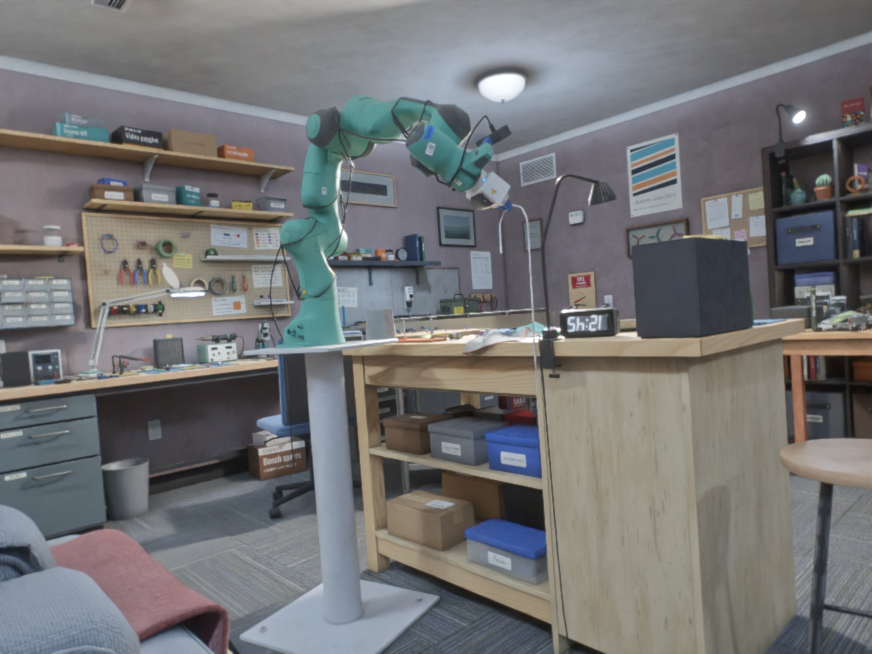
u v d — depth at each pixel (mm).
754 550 1512
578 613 1545
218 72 3415
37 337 3142
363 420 2191
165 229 3579
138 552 904
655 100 4432
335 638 1742
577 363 1491
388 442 2142
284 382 2774
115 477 3032
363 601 1959
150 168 3477
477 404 2585
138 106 3516
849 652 1522
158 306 3460
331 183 1784
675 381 1307
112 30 2864
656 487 1359
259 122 4042
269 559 2401
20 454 2594
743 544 1464
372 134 1595
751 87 4027
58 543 1016
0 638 339
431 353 1812
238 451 3775
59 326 3198
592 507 1490
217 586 2183
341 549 1817
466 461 1850
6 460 2560
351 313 4505
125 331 3435
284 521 2854
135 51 3092
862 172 3390
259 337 3726
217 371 3168
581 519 1517
